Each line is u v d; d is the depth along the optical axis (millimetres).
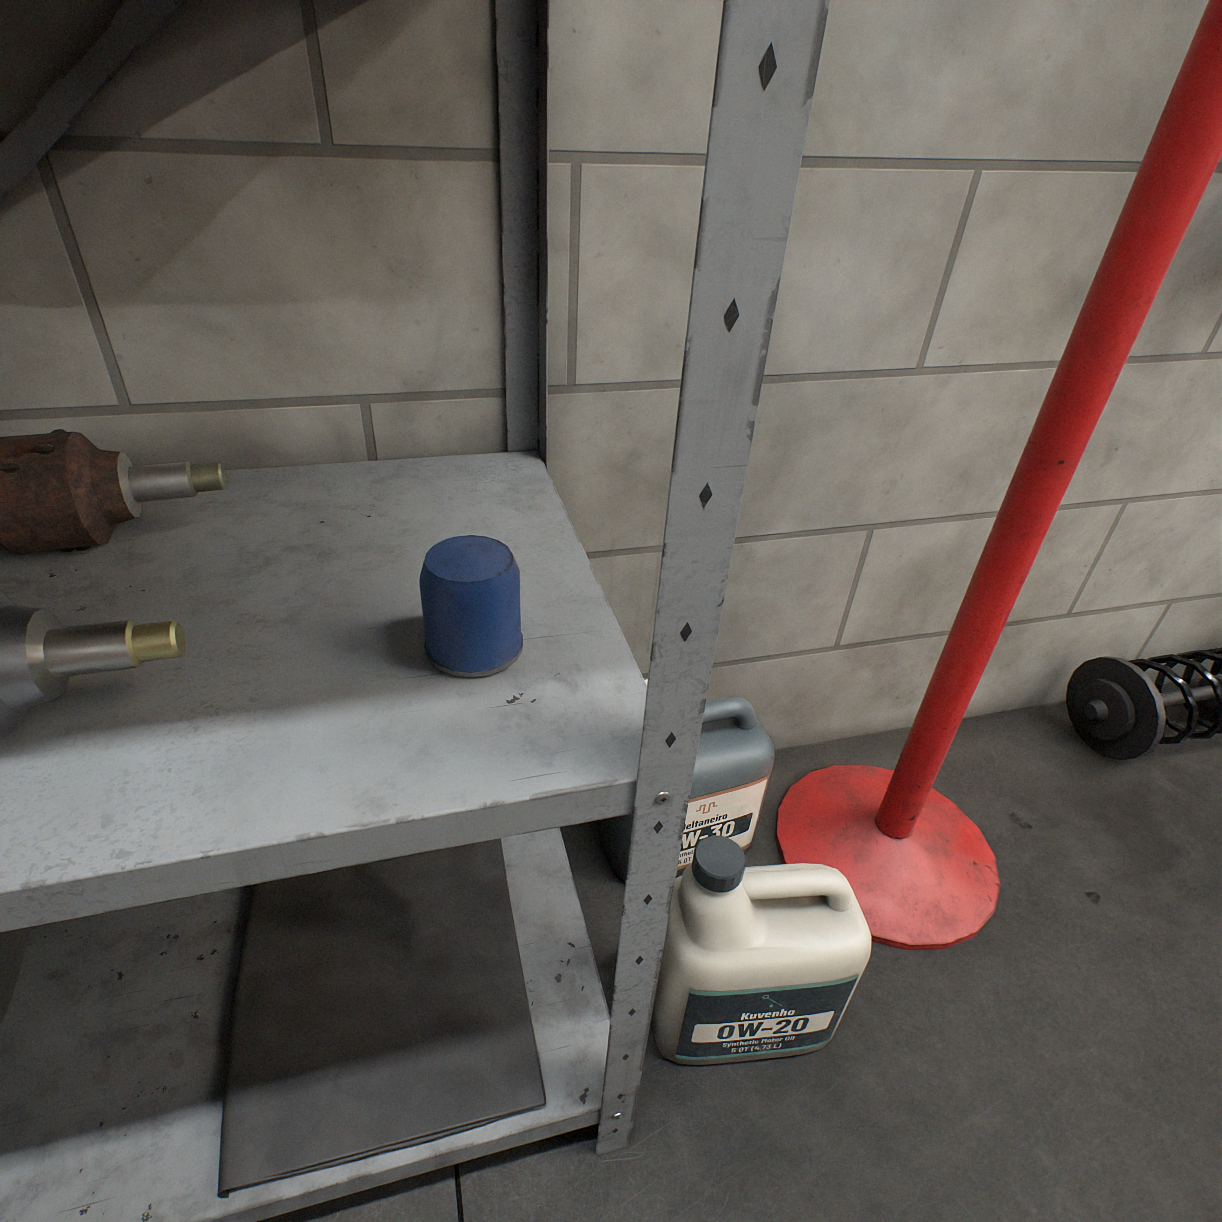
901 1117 808
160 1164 662
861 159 722
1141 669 1288
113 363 662
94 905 390
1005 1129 804
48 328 635
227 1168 647
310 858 411
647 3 610
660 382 801
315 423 734
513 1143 703
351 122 606
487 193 658
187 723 463
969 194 768
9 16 525
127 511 592
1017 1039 878
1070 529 1094
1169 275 885
